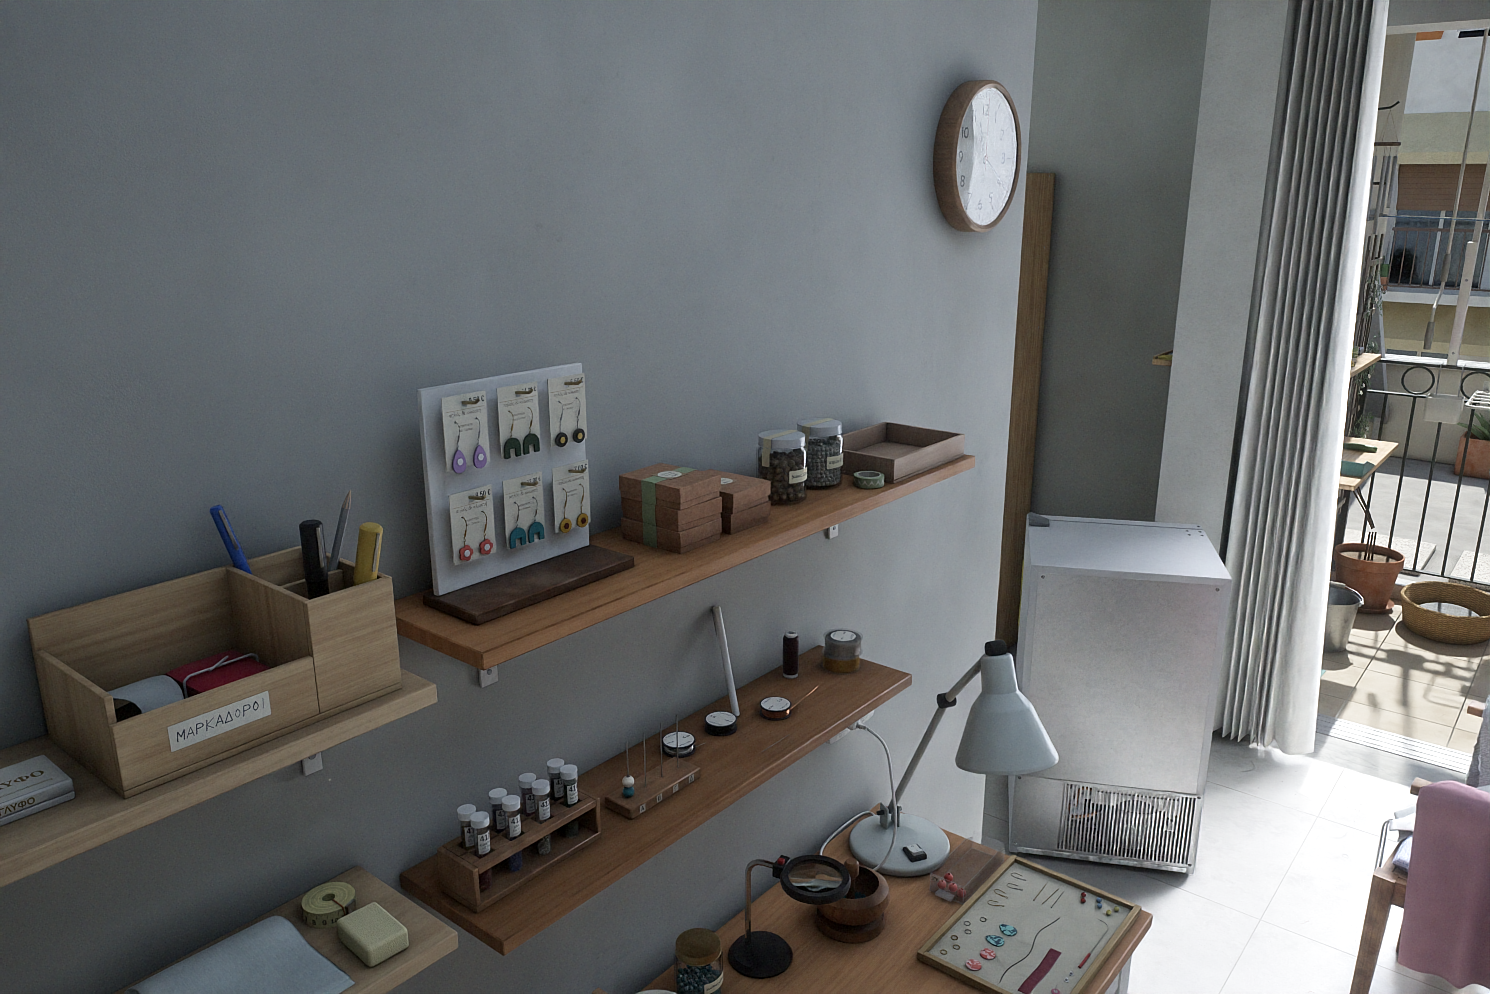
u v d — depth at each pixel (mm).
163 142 850
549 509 1157
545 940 1349
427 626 1024
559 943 1370
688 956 1431
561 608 1067
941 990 1492
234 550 923
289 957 963
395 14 982
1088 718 2872
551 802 1192
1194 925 2751
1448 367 4586
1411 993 2521
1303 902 2838
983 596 2167
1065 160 3932
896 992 1488
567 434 1139
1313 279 3152
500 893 1109
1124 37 3715
